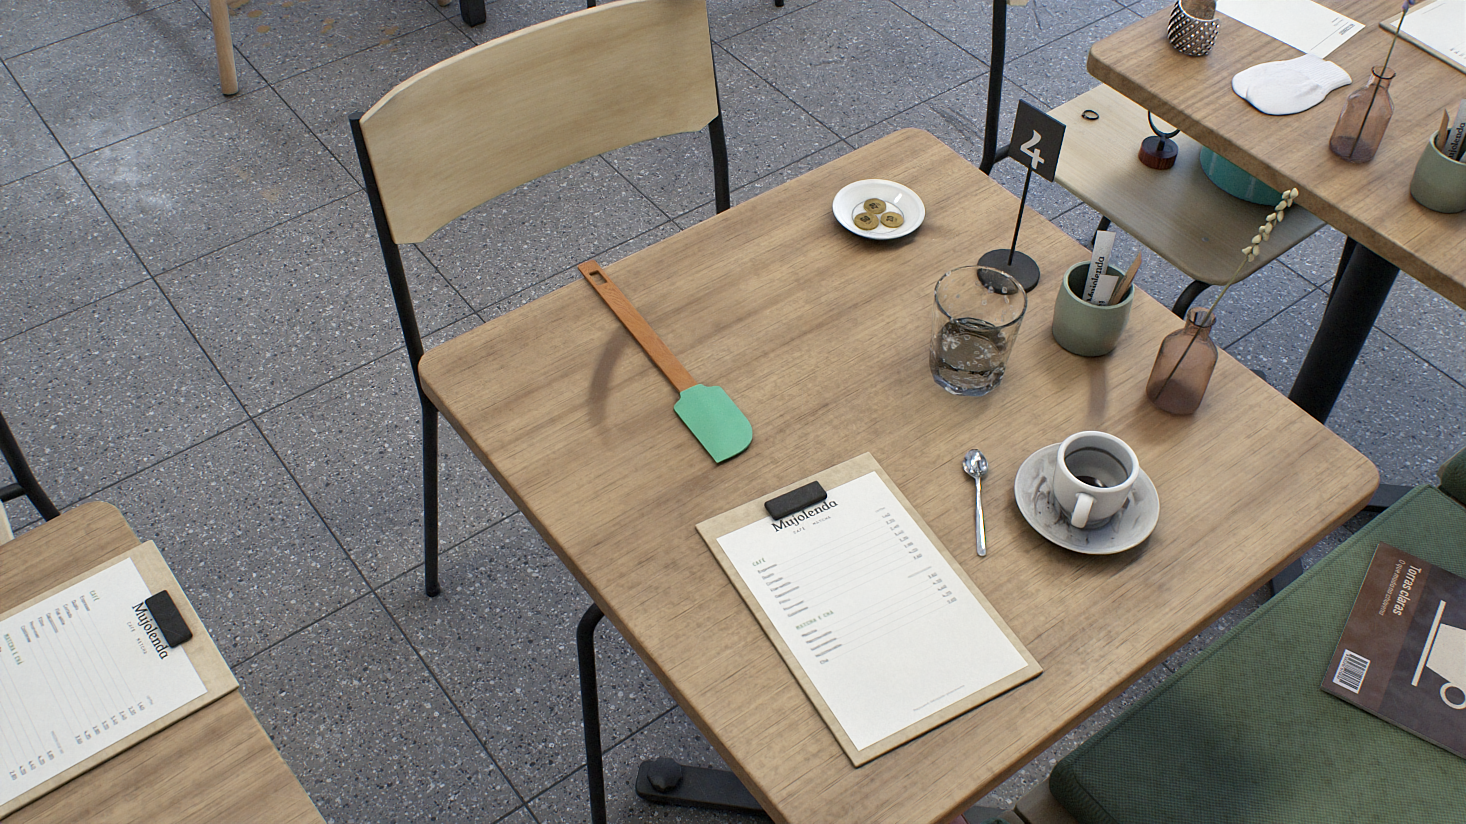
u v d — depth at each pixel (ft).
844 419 3.952
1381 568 4.788
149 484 6.842
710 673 3.391
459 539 6.657
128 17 9.592
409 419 7.159
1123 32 5.302
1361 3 5.483
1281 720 4.408
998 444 3.900
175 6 9.687
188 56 9.283
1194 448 3.904
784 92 9.121
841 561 3.604
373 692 6.093
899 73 9.291
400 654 6.225
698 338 4.156
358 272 7.892
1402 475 7.033
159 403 7.200
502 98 4.849
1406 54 5.249
